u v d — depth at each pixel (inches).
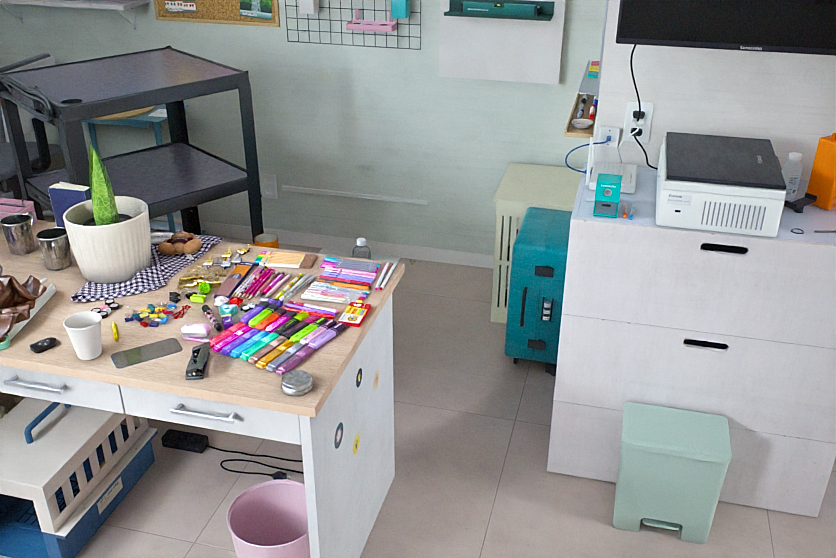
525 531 95.23
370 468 91.06
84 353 72.39
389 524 96.15
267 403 67.91
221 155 157.77
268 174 156.73
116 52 153.47
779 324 87.16
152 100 106.56
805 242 82.82
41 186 118.05
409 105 143.69
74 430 92.50
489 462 105.78
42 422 93.76
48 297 82.49
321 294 83.21
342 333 77.02
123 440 97.96
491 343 130.86
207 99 153.11
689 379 92.82
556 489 101.41
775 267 84.47
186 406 72.81
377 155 149.53
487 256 152.88
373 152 149.46
